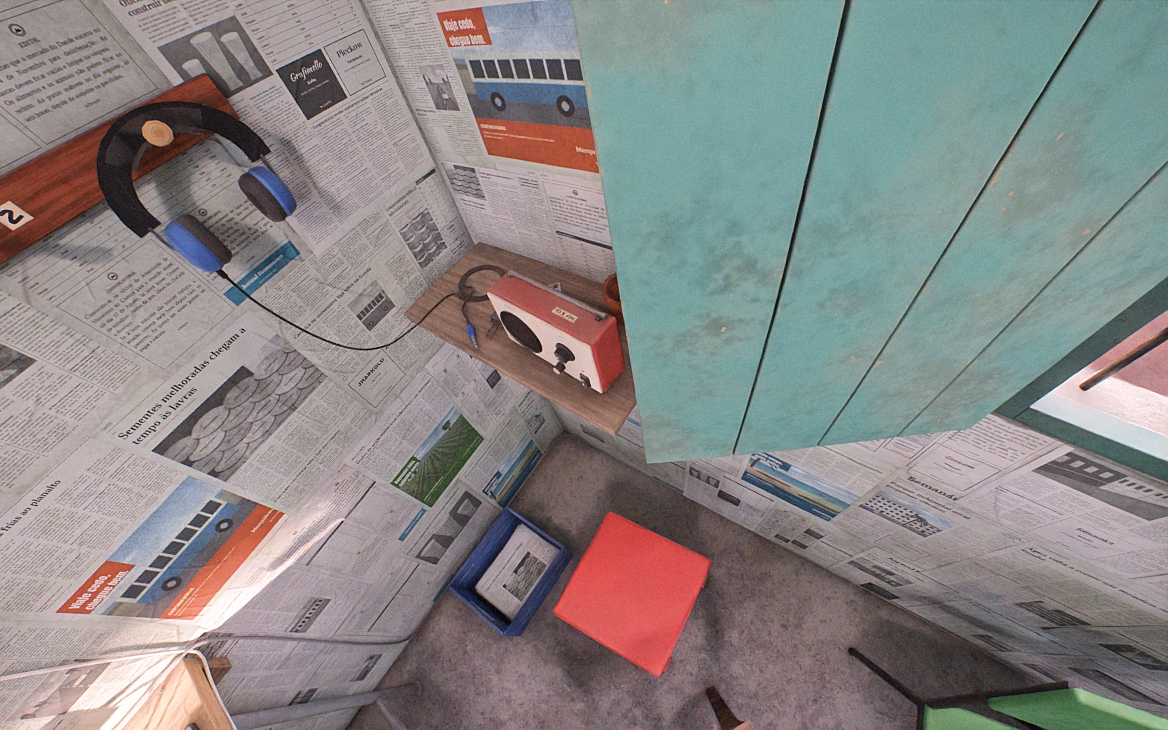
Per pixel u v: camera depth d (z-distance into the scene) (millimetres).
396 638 1232
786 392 382
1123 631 606
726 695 1113
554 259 789
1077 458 427
